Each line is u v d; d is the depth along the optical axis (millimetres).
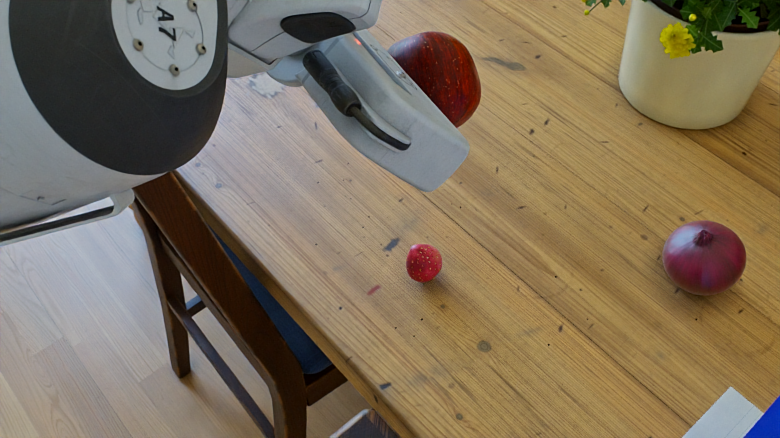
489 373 741
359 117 361
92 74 247
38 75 242
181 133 276
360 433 354
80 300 1682
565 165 904
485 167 903
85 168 263
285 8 344
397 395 728
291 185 889
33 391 1552
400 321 777
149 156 270
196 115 279
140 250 1763
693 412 715
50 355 1601
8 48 242
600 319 776
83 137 252
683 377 737
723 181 886
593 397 725
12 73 243
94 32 245
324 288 802
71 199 288
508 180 890
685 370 741
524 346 759
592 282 804
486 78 997
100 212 317
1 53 243
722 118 923
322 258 826
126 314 1660
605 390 729
